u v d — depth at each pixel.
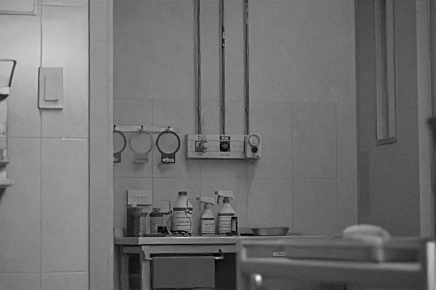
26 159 3.637
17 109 3.641
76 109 3.689
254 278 2.376
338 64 6.526
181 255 6.156
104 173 3.688
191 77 6.298
